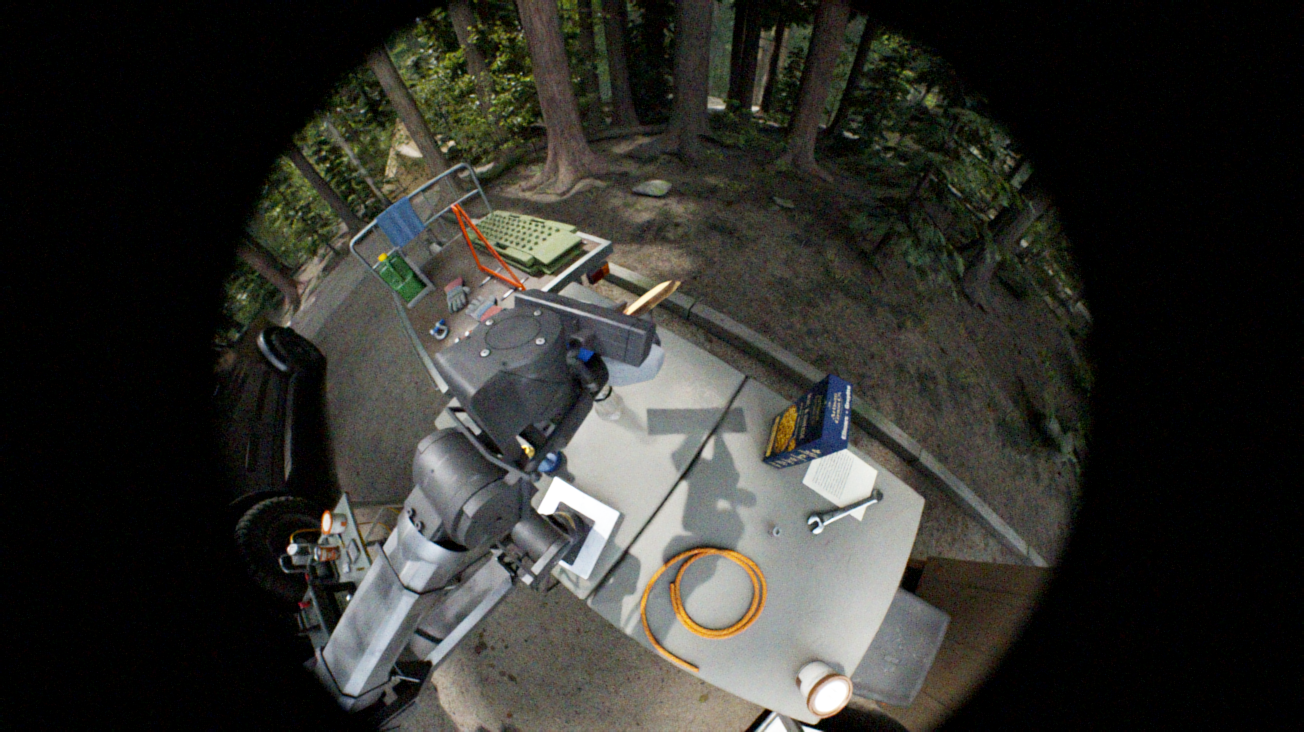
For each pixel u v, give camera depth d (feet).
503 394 0.350
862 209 4.952
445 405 4.441
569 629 2.692
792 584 1.115
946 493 3.013
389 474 3.723
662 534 1.311
